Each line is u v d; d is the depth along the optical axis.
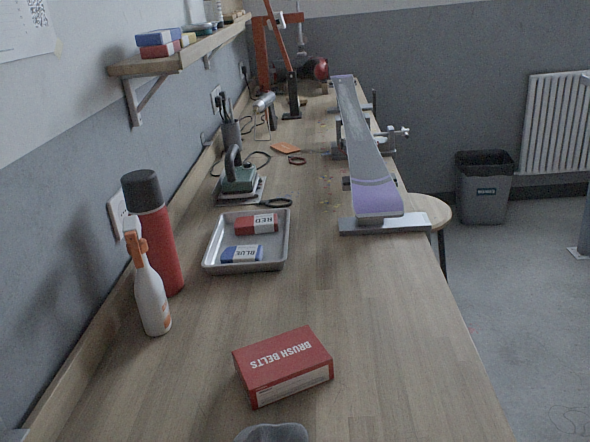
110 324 0.831
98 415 0.686
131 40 1.086
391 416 0.637
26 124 0.682
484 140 3.007
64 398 0.678
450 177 3.124
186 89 1.498
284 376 0.666
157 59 0.968
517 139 2.996
